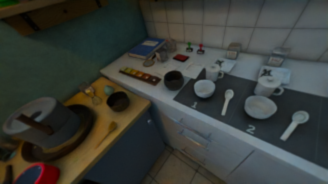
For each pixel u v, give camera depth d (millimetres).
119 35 1017
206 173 1168
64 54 791
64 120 600
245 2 652
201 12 804
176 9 889
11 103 703
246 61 749
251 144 448
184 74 769
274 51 639
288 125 470
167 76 725
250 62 737
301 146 421
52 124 555
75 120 663
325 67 616
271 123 484
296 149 418
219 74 717
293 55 681
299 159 400
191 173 1189
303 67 640
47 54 734
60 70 804
